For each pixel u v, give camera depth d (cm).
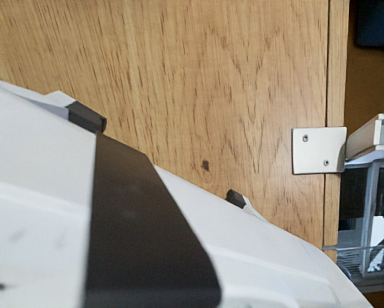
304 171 17.7
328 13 15.0
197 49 14.3
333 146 17.4
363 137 14.9
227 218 6.8
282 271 7.4
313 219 19.7
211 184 17.3
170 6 13.4
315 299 7.6
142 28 13.5
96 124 7.1
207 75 14.8
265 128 16.5
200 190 6.9
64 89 14.0
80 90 14.1
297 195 18.7
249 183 17.7
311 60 15.4
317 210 19.4
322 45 15.2
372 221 146.0
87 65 13.7
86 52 13.5
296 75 15.6
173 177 6.2
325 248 21.9
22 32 12.8
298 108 16.4
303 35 14.9
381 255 147.2
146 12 13.3
